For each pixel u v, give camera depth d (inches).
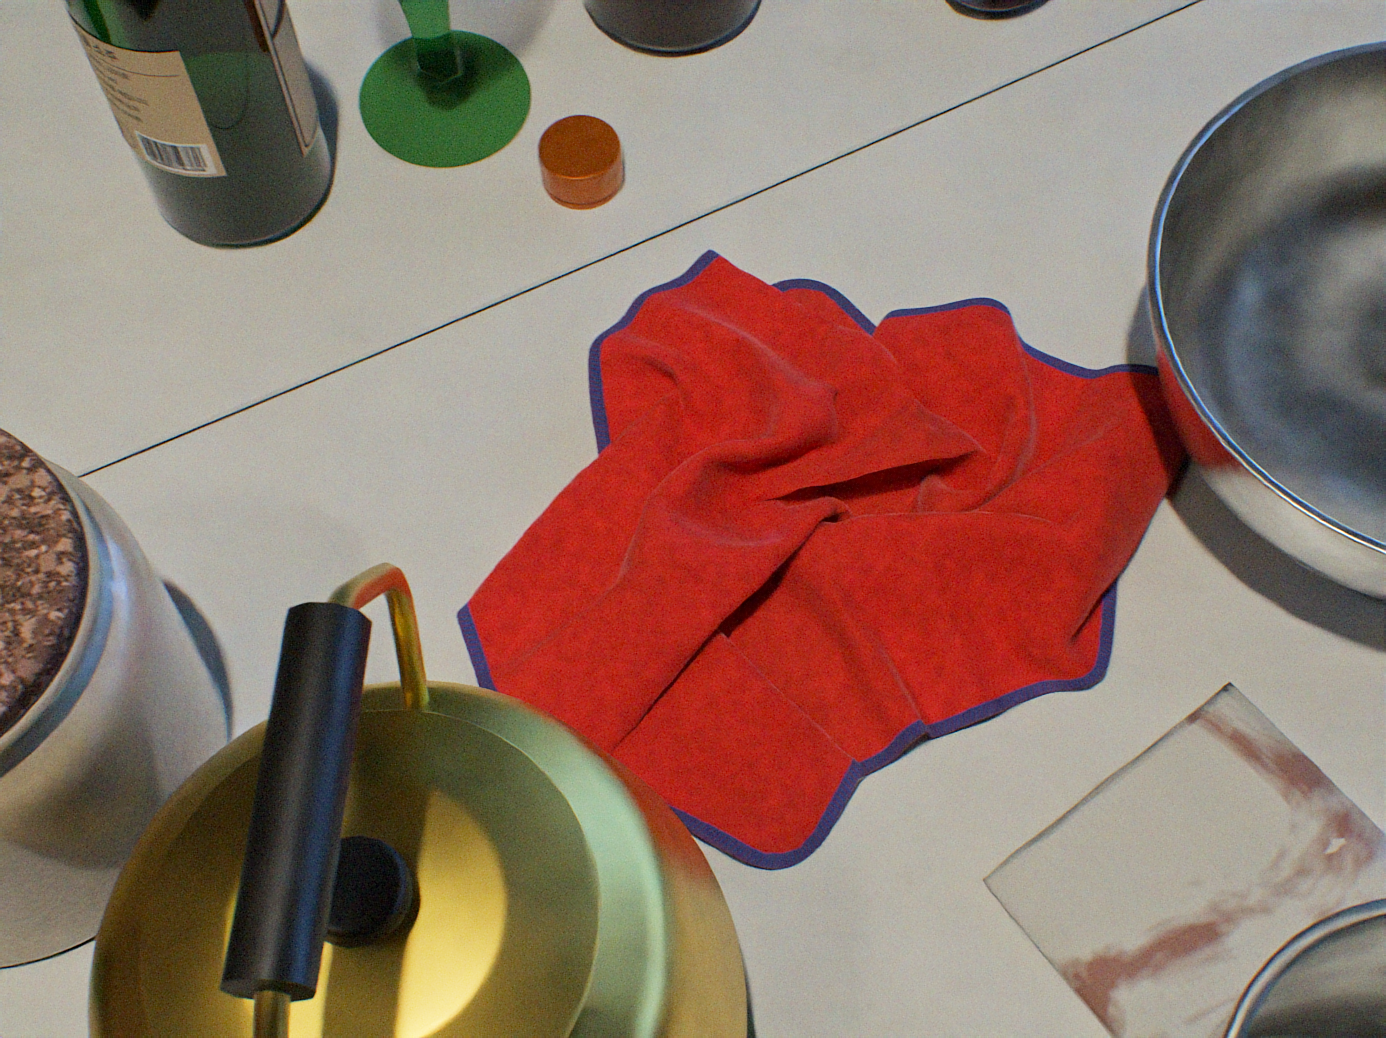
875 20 27.80
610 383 24.66
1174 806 21.82
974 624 22.66
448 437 24.37
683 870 17.82
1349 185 24.73
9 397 24.69
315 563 23.49
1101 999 20.74
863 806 21.91
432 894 15.91
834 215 26.08
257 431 24.43
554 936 15.96
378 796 16.38
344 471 24.13
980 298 24.63
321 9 27.93
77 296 25.46
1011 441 23.28
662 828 17.82
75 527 18.31
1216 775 22.00
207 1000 15.67
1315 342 24.53
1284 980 17.31
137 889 16.95
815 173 26.44
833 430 23.34
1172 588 23.26
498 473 24.11
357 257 25.77
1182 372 21.14
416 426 24.46
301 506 23.89
